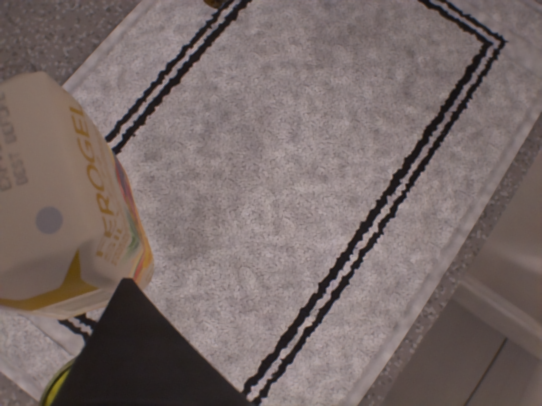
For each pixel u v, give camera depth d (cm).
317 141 53.9
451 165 53.9
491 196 53.7
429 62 56.4
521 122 55.3
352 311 50.3
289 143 53.8
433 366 139.3
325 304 50.3
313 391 48.5
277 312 50.0
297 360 49.1
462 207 52.9
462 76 56.2
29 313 19.3
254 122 54.1
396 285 51.0
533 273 116.6
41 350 48.4
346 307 50.3
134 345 14.3
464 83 56.0
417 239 52.0
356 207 52.5
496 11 58.2
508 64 56.8
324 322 50.0
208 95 54.6
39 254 15.3
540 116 56.0
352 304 50.4
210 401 11.9
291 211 52.2
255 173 53.0
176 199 52.0
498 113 55.4
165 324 15.6
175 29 56.2
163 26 56.2
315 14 57.2
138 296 17.4
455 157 54.1
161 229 51.4
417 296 50.8
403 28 57.2
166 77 54.9
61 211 15.5
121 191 20.7
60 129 16.0
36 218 15.5
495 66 56.6
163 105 54.2
